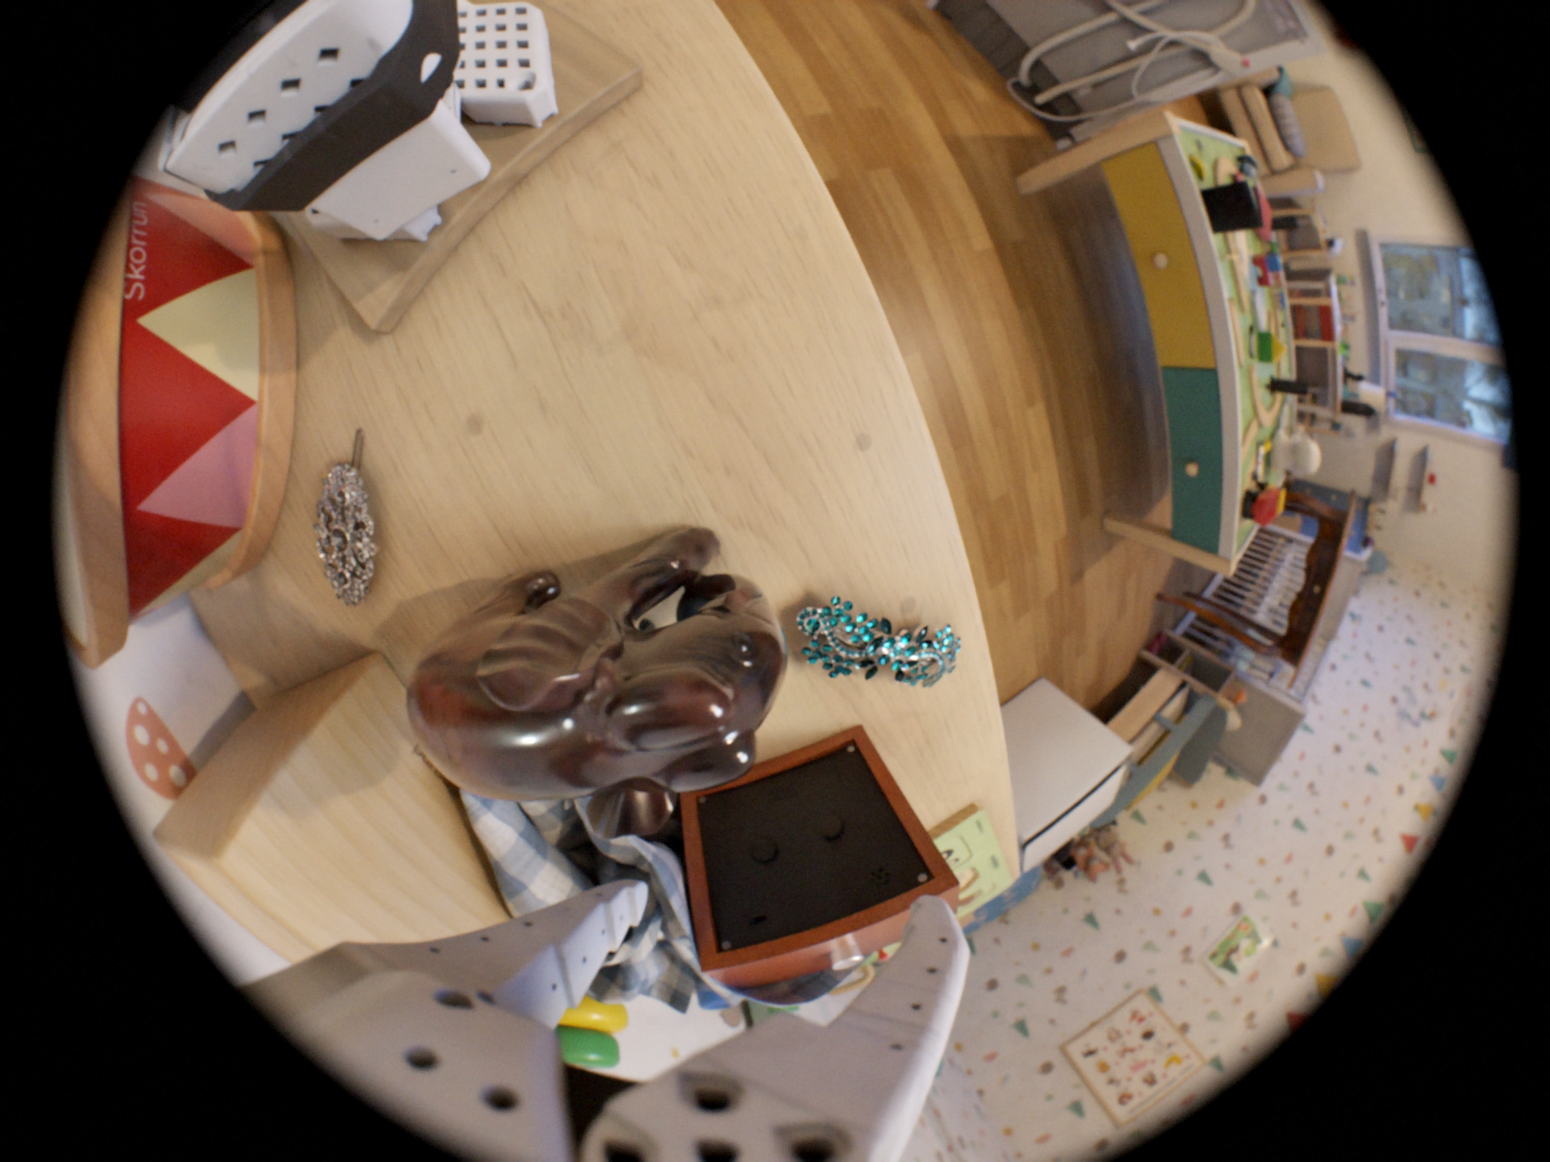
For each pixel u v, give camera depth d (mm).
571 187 113
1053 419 993
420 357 113
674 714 70
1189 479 759
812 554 169
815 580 172
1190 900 736
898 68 668
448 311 112
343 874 52
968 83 710
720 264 134
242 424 70
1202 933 560
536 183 109
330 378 101
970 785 245
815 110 668
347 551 110
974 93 721
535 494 137
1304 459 575
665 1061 169
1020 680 1211
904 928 52
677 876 123
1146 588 1337
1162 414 1138
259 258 61
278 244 70
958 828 246
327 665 121
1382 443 914
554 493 139
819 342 149
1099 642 1310
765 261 138
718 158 123
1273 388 636
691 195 125
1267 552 1408
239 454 71
